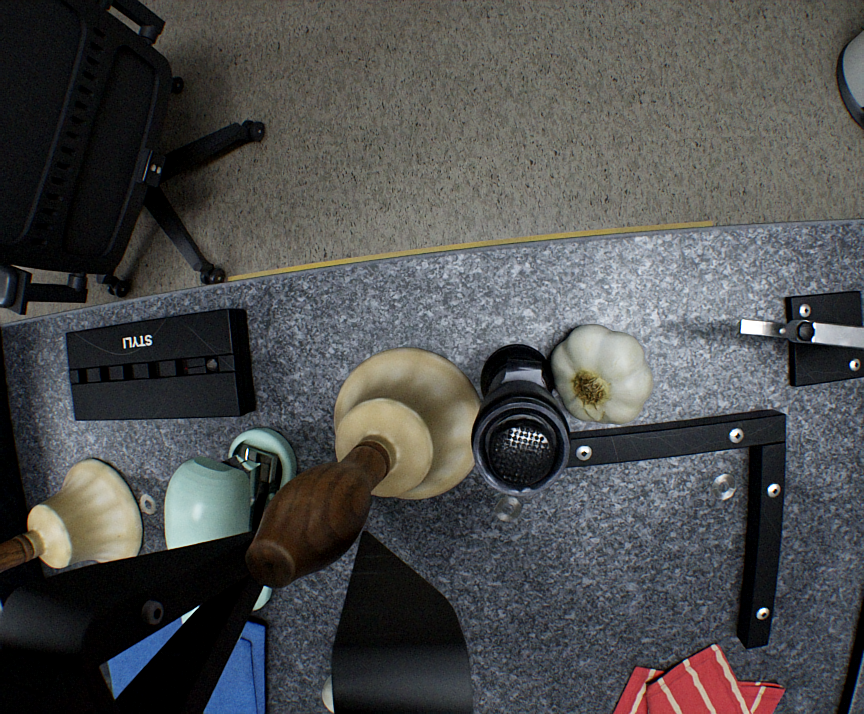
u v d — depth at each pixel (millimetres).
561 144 1021
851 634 216
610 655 243
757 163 945
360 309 259
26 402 309
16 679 51
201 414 258
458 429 234
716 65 949
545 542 247
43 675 53
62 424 302
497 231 1053
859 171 897
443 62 1057
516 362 143
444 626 67
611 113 999
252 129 1088
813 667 221
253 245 1151
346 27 1093
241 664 273
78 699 53
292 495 117
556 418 109
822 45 893
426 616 71
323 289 262
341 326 262
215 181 1165
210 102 1162
